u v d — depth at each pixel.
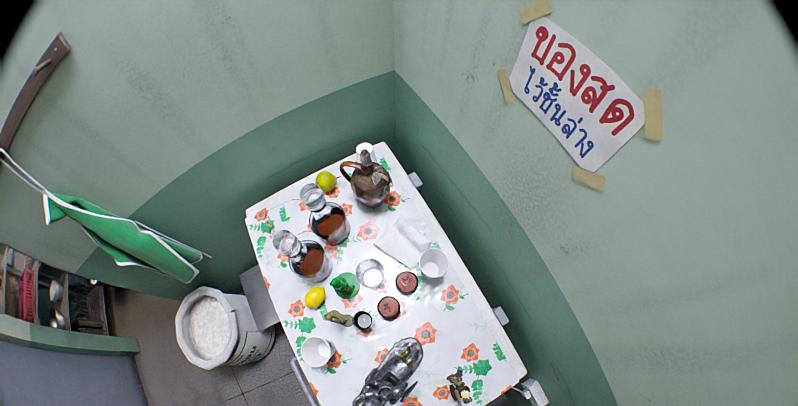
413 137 0.893
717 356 0.171
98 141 0.333
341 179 0.885
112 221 0.489
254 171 0.804
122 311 1.476
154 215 0.653
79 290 1.283
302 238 0.817
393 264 0.794
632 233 0.293
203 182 0.699
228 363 1.094
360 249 0.807
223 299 1.087
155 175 0.549
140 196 0.558
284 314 0.740
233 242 1.074
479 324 0.739
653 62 0.154
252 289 1.268
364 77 0.707
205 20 0.320
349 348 0.714
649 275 0.284
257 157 0.760
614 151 0.267
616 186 0.290
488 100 0.453
